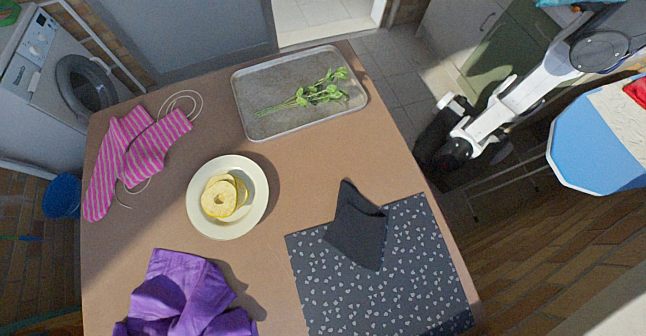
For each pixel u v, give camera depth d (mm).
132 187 407
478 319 341
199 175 412
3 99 637
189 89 513
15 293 790
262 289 359
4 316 744
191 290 348
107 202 397
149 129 460
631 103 580
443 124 1319
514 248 683
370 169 443
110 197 403
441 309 346
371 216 395
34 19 760
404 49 1793
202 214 389
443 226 403
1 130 732
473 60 1375
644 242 356
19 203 901
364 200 414
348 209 399
